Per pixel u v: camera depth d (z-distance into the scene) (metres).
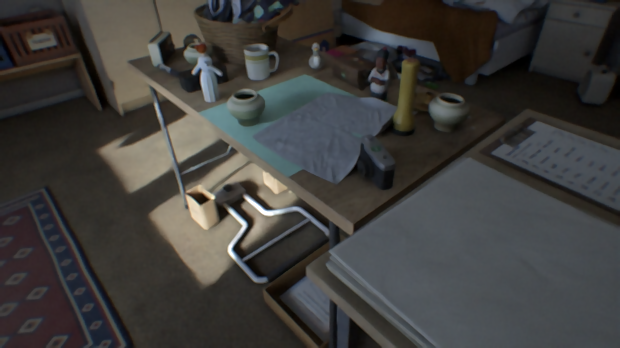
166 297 1.416
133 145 2.301
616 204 0.658
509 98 2.688
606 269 0.519
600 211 0.651
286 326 1.309
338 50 3.028
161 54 1.357
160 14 2.442
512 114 2.497
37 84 2.686
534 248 0.552
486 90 2.805
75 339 1.283
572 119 2.423
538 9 2.791
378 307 0.487
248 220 1.742
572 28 2.716
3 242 1.660
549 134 0.850
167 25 2.503
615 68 2.936
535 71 3.068
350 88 1.184
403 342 0.471
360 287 0.510
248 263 1.538
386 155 0.763
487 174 0.698
